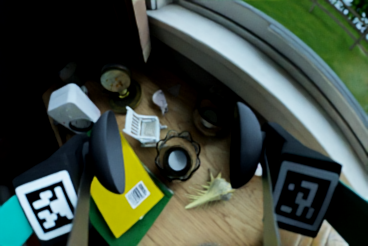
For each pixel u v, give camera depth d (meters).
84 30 0.801
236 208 0.248
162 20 0.238
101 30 0.322
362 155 0.132
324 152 0.149
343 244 0.060
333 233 0.077
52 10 0.471
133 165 0.221
